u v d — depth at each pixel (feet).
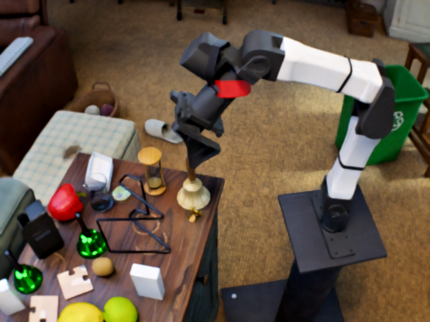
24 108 6.802
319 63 2.196
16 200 3.427
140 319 2.743
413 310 5.494
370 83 2.229
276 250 6.283
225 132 8.018
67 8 11.945
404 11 10.137
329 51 10.083
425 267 5.985
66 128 6.085
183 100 2.476
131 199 3.459
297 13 11.472
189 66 2.248
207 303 4.455
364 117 2.387
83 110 8.477
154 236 3.192
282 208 3.535
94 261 2.889
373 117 2.351
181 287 2.925
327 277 3.653
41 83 7.170
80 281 2.904
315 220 3.449
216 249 4.336
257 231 6.519
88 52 10.037
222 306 5.656
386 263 6.074
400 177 7.274
